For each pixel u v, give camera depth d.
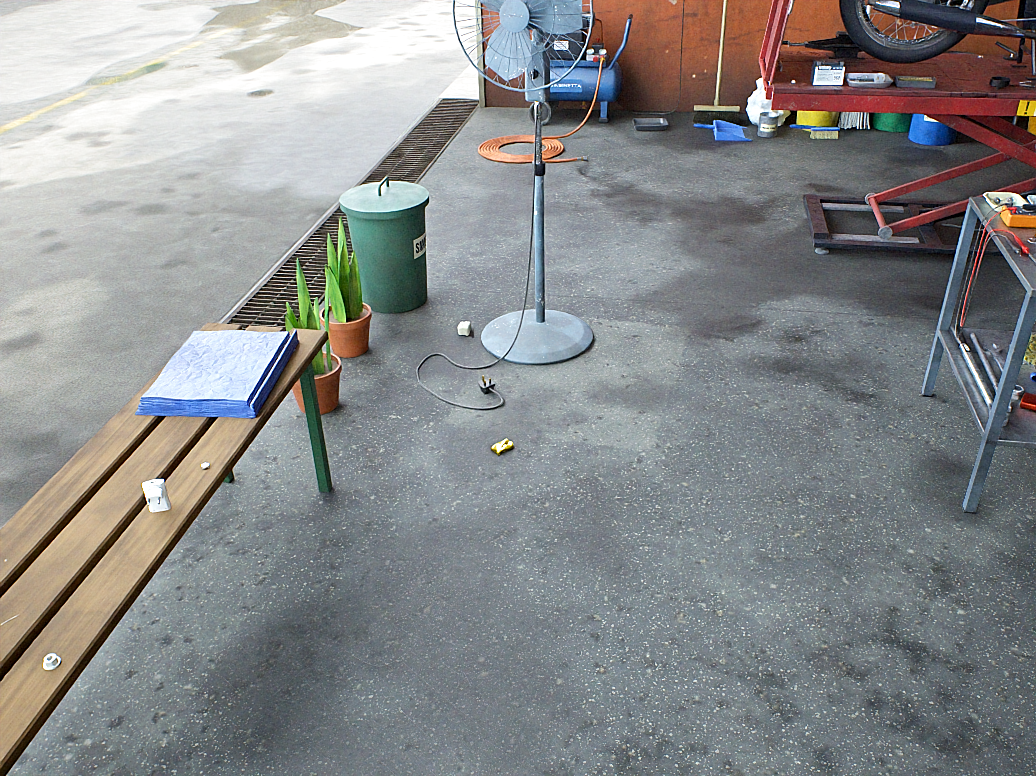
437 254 4.000
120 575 1.666
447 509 2.514
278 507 2.537
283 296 3.674
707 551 2.349
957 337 2.585
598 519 2.465
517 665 2.045
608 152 5.171
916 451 2.697
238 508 2.536
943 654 2.046
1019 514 2.446
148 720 1.939
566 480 2.613
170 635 2.142
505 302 3.587
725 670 2.020
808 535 2.393
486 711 1.941
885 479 2.587
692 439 2.772
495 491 2.577
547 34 5.417
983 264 3.795
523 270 3.839
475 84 6.578
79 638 1.538
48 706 1.428
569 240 4.102
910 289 3.611
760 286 3.662
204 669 2.053
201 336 2.364
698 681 1.996
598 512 2.490
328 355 2.876
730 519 2.453
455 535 2.422
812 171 4.825
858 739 1.863
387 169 5.026
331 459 2.723
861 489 2.551
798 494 2.538
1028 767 1.801
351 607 2.207
